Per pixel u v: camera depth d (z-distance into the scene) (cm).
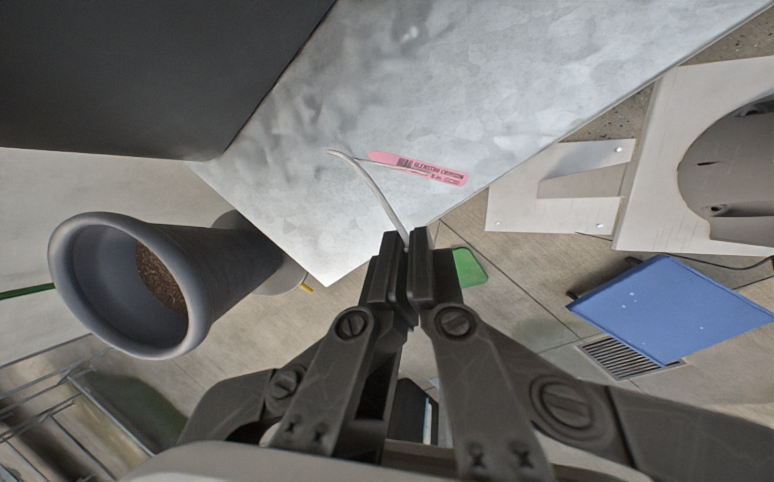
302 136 21.0
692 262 82.5
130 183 68.3
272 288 85.6
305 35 18.0
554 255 93.7
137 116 15.3
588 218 86.2
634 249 32.4
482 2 15.3
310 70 19.3
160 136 17.5
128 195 71.7
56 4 9.6
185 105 16.7
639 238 31.9
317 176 21.7
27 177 51.4
